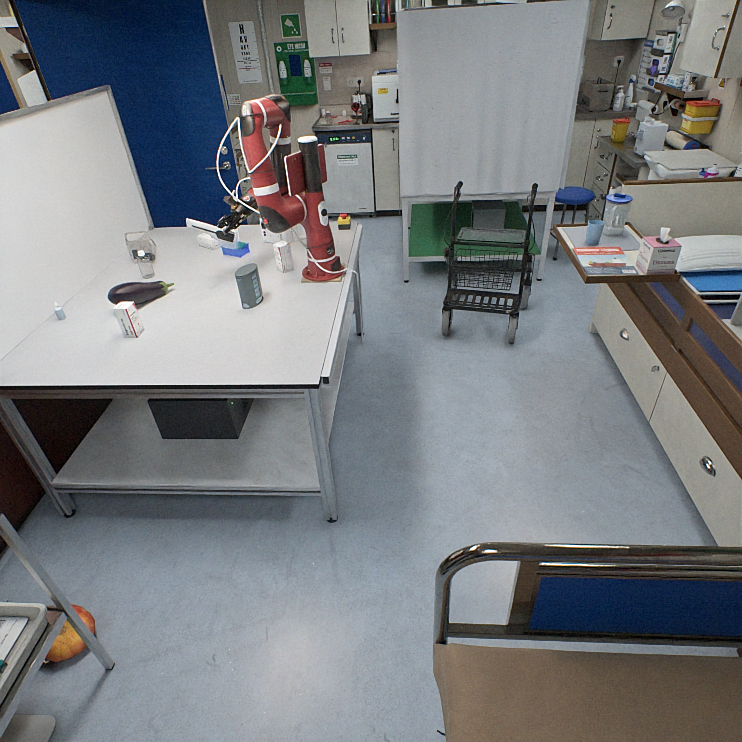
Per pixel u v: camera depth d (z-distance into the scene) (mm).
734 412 1851
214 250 2826
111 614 1954
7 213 2055
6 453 2180
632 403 2773
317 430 1934
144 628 1902
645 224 2919
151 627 1903
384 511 2277
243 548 2161
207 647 1832
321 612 1914
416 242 4173
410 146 3459
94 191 2617
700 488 2072
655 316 2452
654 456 2454
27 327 2158
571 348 3229
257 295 2263
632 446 2515
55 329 2195
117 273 2643
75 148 2472
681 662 1111
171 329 2140
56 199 2338
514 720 1037
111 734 1625
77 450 2363
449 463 2490
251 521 2273
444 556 2077
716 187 2777
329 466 2053
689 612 1153
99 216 2657
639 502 2241
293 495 2150
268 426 2426
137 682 1748
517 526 2175
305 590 1990
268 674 1746
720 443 1935
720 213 2857
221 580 2045
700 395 2068
